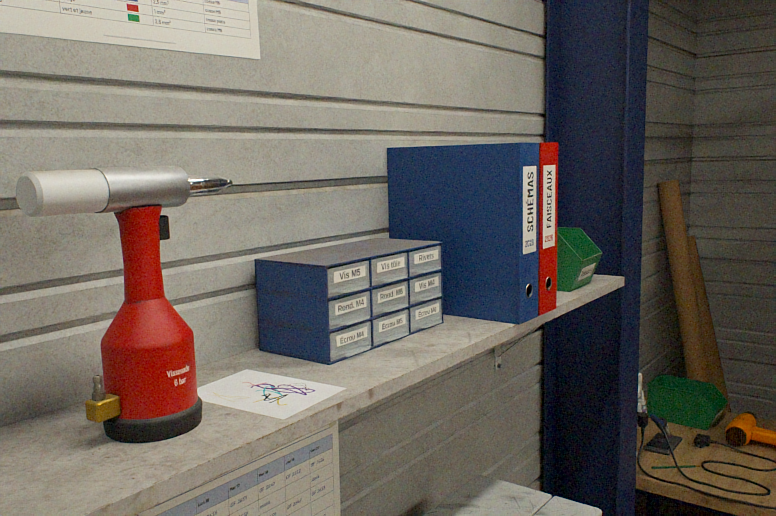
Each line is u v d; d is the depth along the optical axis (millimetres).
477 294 1283
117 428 758
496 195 1233
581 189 1928
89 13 870
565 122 1931
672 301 3075
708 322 2949
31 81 827
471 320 1280
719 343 3184
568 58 1902
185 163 997
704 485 2002
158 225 782
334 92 1236
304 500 1246
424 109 1473
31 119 823
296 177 1175
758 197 3011
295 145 1169
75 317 882
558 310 1387
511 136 1789
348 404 882
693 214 3179
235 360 1062
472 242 1275
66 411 862
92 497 637
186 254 1009
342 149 1263
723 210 3101
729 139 3053
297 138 1172
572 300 1440
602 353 1953
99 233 900
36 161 830
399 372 981
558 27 1899
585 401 2003
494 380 1791
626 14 1796
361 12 1280
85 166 879
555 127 1928
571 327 1999
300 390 915
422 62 1443
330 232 1253
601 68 1852
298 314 1049
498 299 1258
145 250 765
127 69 916
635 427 1985
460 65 1560
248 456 753
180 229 998
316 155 1211
